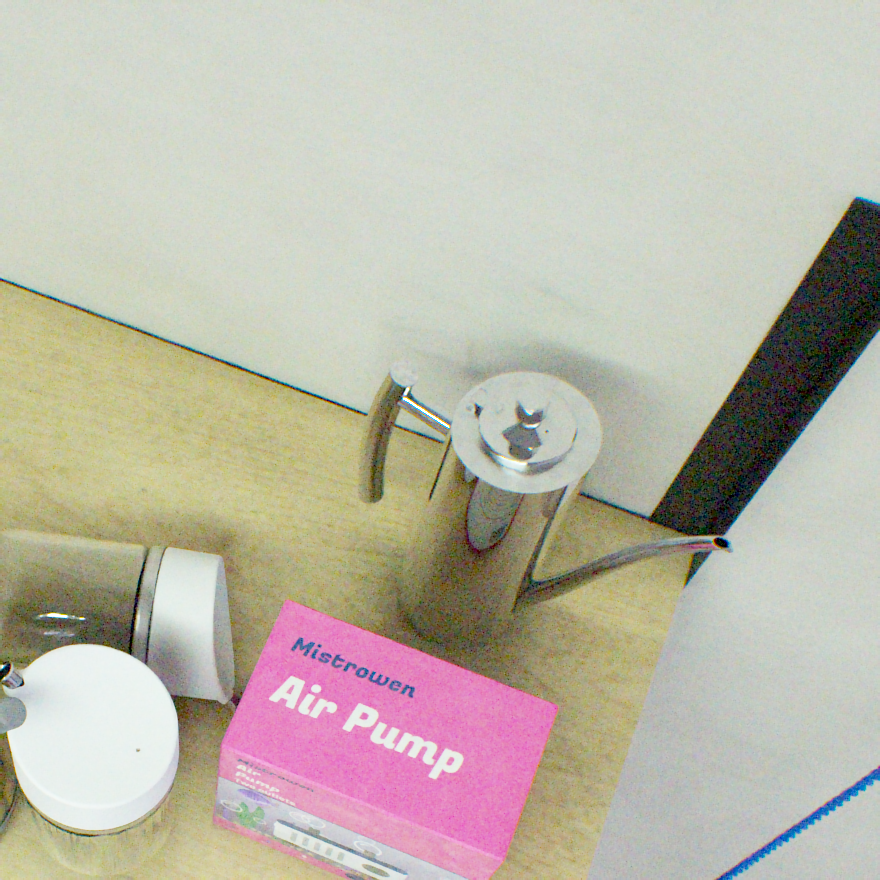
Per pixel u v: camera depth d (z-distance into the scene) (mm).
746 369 759
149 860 819
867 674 970
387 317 849
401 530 903
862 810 1139
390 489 914
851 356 682
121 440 925
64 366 945
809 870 1274
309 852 800
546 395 692
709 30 602
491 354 840
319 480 916
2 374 942
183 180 817
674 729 1149
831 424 776
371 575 891
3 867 816
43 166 857
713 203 680
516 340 821
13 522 900
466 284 797
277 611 880
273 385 943
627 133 665
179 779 838
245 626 876
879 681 972
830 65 594
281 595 884
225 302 900
